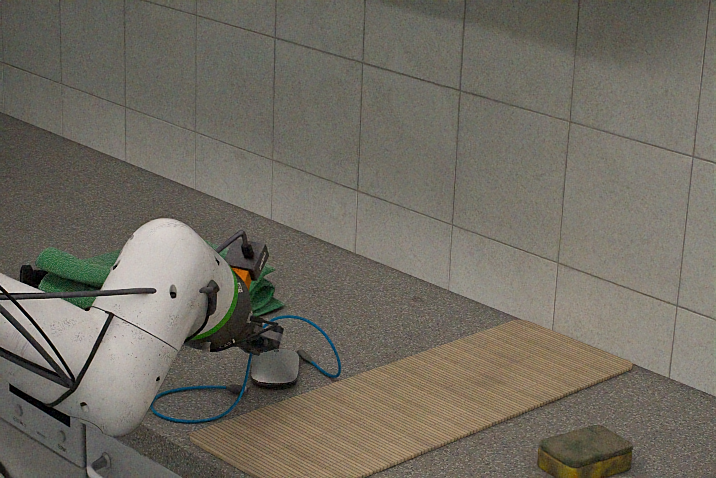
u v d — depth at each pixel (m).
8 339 1.688
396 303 2.416
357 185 2.578
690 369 2.176
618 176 2.199
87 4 3.007
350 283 2.485
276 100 2.676
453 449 1.983
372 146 2.534
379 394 2.109
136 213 2.749
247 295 1.914
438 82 2.404
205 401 2.081
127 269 1.760
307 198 2.669
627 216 2.201
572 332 2.313
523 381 2.164
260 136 2.724
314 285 2.472
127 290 1.736
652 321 2.206
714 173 2.086
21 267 2.411
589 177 2.235
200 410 2.056
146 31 2.893
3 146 3.077
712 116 2.071
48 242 2.602
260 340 2.036
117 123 3.014
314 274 2.515
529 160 2.307
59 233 2.643
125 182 2.902
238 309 1.884
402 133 2.480
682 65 2.089
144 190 2.865
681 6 2.072
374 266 2.557
